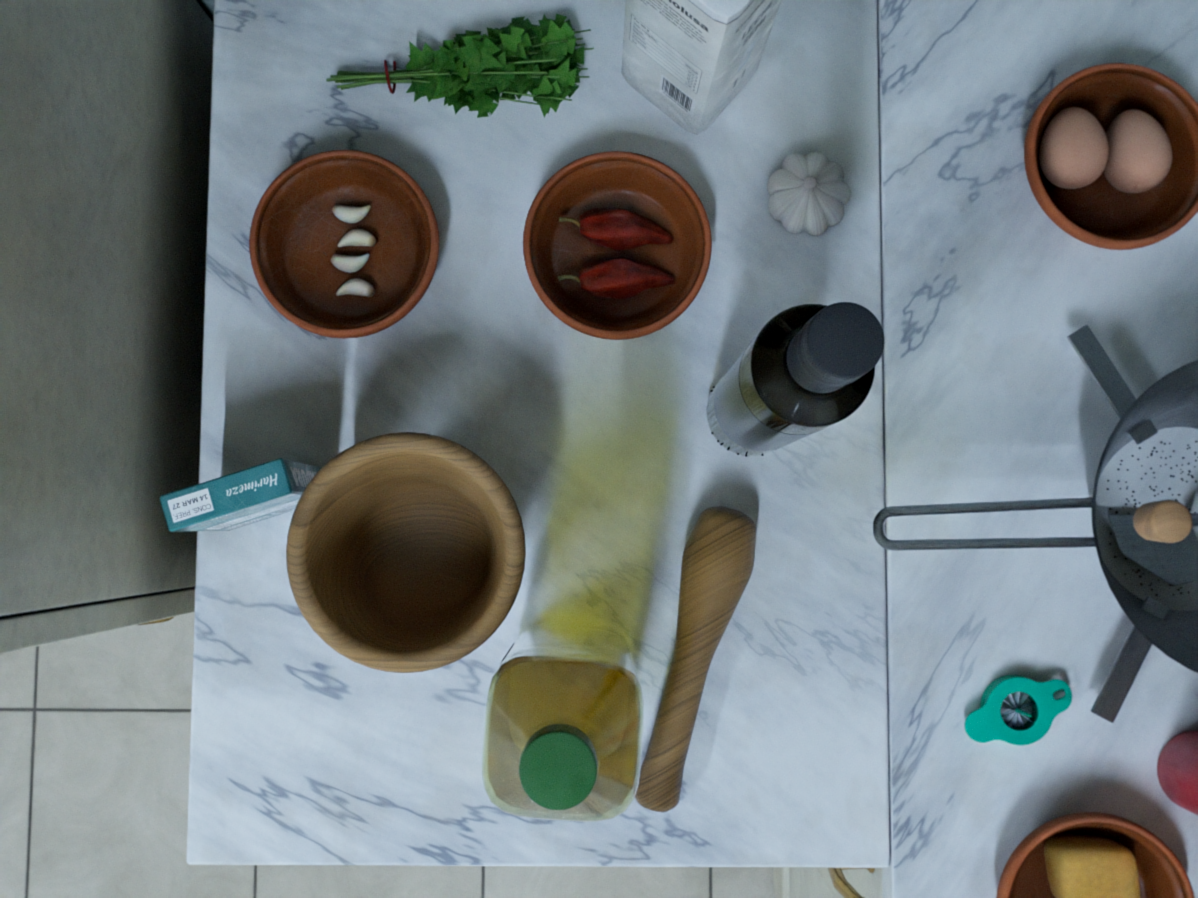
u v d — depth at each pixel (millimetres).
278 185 732
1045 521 751
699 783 737
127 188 710
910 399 757
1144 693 742
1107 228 759
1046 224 766
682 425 755
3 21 561
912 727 740
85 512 654
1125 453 754
